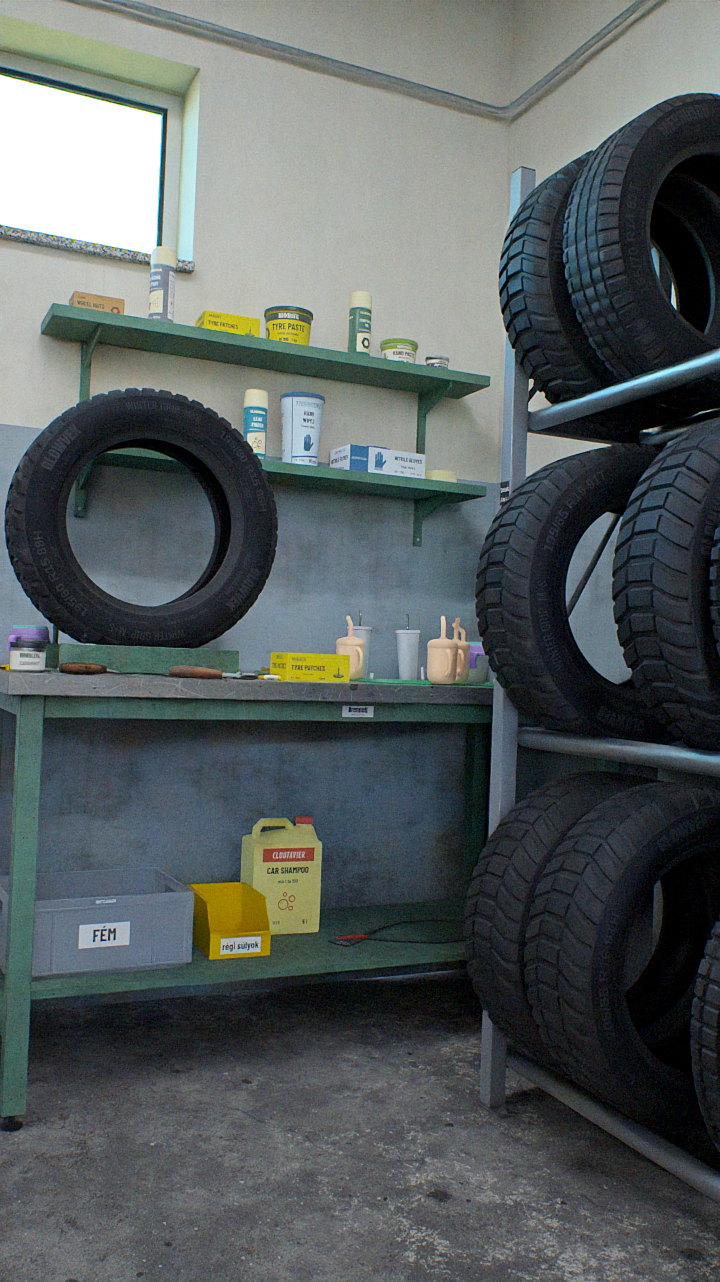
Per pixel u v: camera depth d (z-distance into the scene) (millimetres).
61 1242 1710
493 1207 1872
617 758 2021
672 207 2286
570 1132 2187
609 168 1947
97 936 2363
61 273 2849
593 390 2190
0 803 2771
